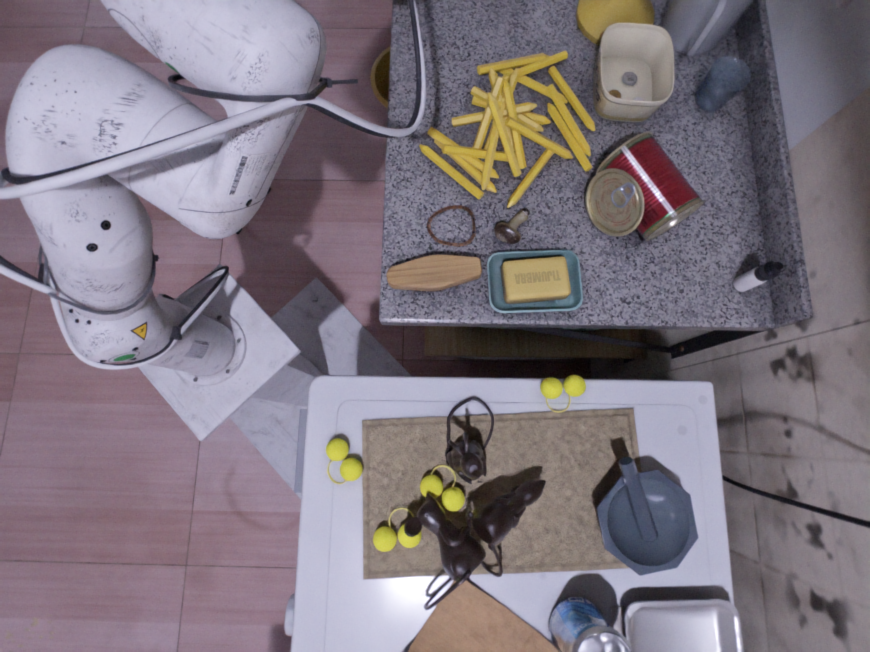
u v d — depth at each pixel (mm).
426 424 684
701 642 624
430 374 1552
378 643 631
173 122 369
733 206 723
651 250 709
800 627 637
